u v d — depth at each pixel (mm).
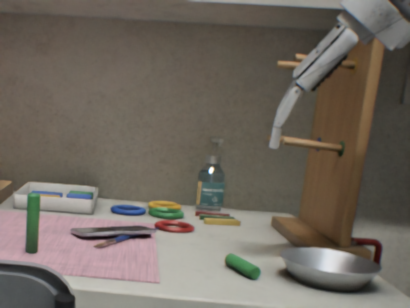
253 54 1229
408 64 1199
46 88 1286
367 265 768
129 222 1056
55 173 1327
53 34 1258
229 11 1048
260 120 1258
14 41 1269
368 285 757
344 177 887
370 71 826
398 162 1251
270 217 1225
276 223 1091
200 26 1227
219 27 1223
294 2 961
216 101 1258
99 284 683
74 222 1022
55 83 1281
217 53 1235
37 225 783
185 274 750
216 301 656
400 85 1216
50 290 546
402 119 1230
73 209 1113
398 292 734
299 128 1254
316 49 735
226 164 1286
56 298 536
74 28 1251
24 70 1281
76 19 1247
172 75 1254
